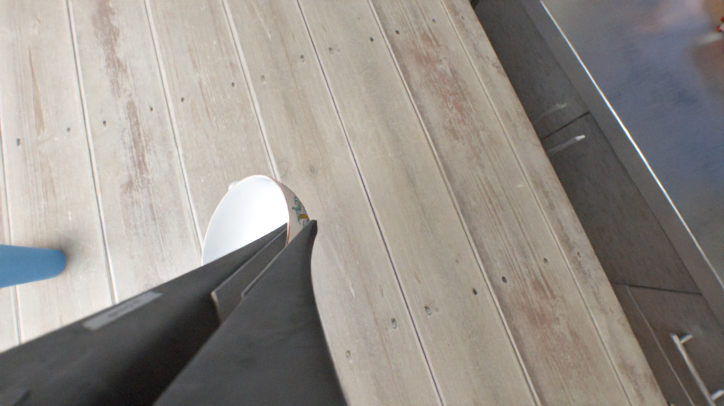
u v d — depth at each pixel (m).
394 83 0.491
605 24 0.533
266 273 0.091
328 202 0.442
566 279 0.431
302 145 0.460
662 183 0.468
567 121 0.607
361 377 0.392
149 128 0.457
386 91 0.487
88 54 0.481
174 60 0.484
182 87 0.474
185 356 0.068
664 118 0.495
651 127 0.490
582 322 0.418
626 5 0.545
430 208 0.446
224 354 0.054
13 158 0.438
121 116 0.459
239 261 0.100
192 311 0.072
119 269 0.410
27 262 0.350
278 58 0.492
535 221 0.448
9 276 0.334
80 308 0.396
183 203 0.433
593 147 0.574
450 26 0.520
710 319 0.486
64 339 0.058
